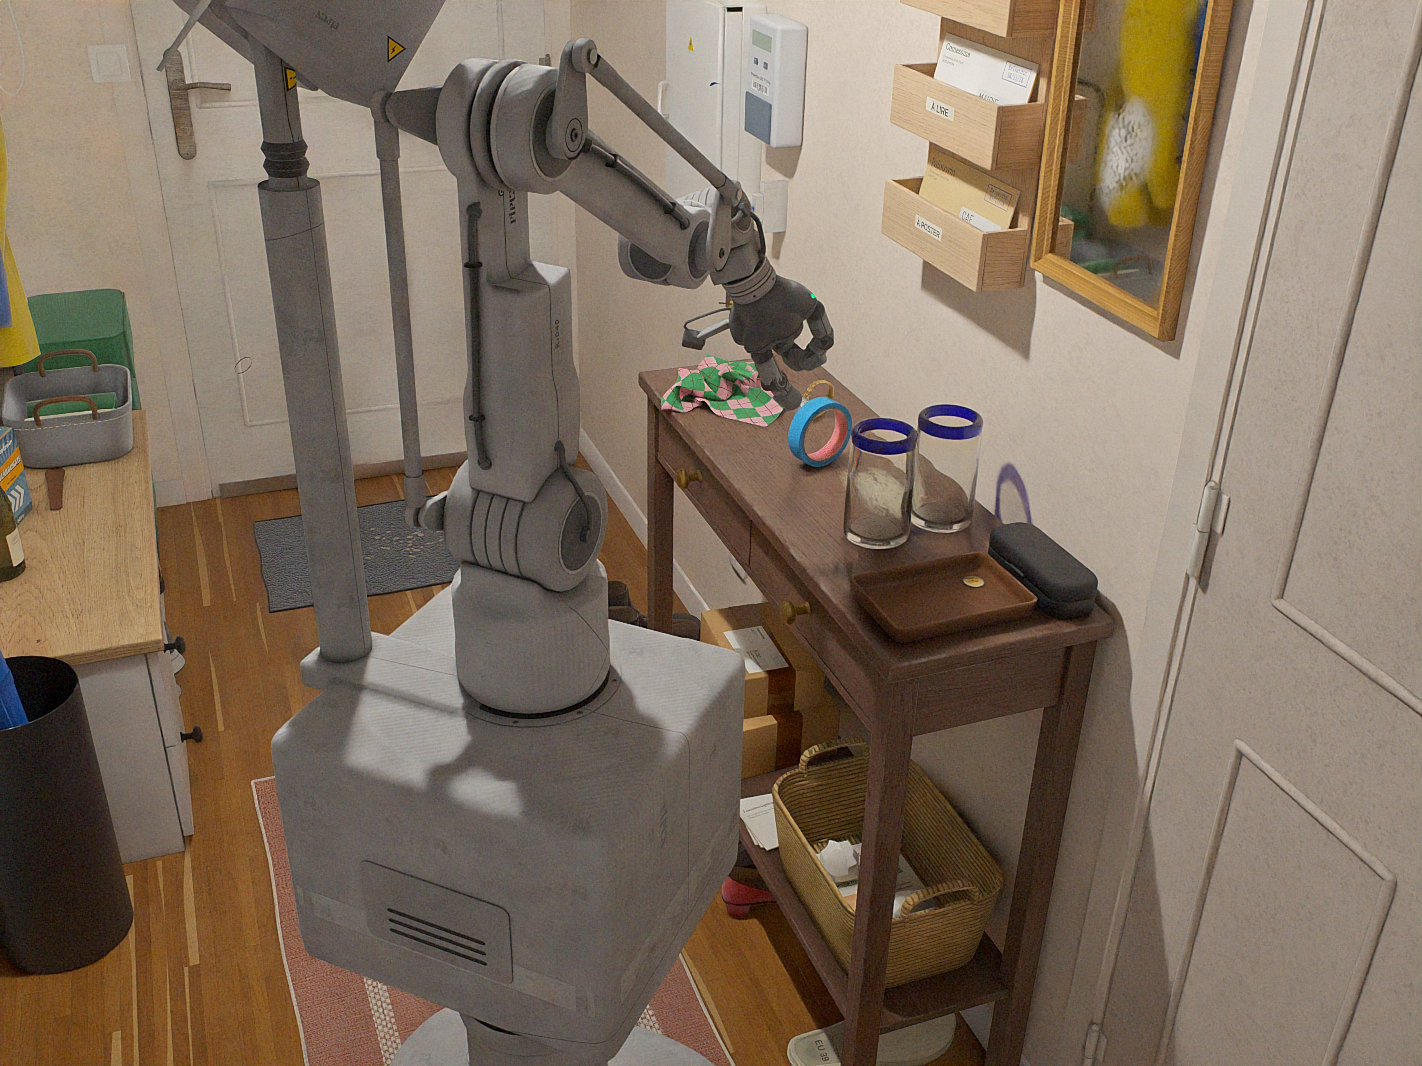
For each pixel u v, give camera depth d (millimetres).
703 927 2383
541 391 1235
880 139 2052
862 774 2188
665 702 1387
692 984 2266
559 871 1237
